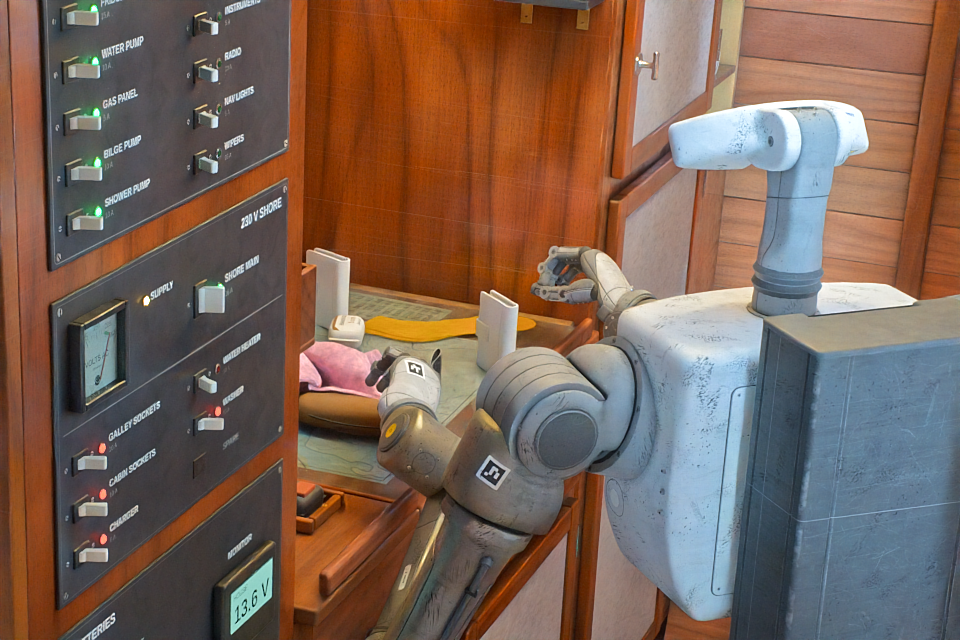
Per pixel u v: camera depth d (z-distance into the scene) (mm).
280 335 1932
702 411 1847
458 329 2877
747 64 3535
